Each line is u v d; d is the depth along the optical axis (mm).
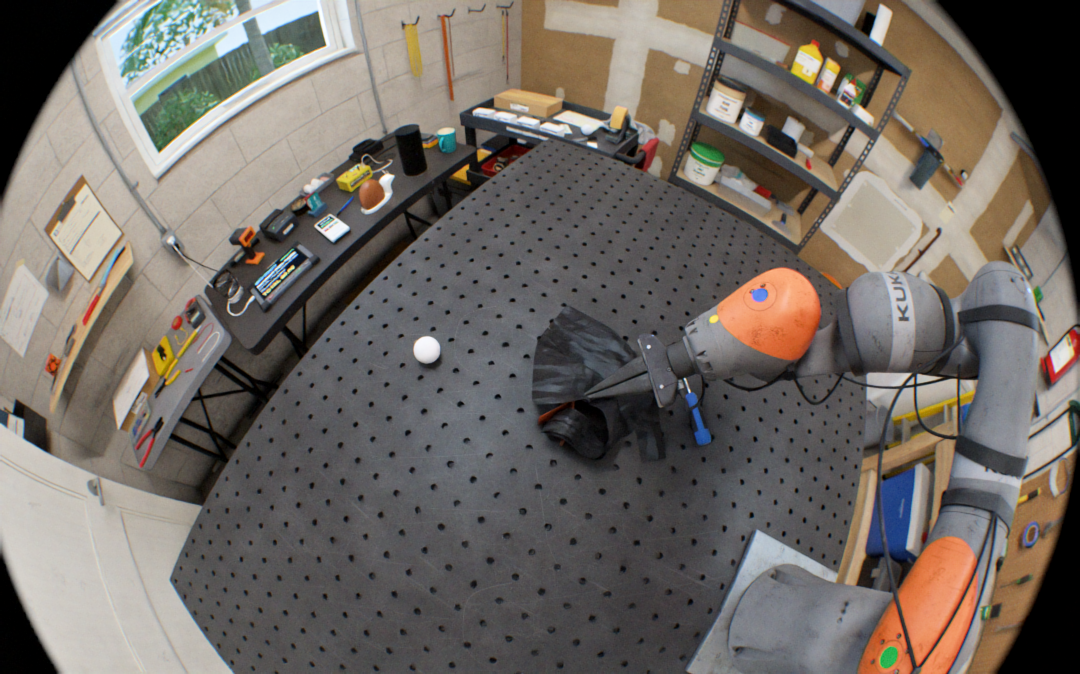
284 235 1016
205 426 1231
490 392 630
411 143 1025
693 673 396
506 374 646
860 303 277
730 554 502
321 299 1669
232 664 346
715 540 515
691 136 1649
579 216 849
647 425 606
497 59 1603
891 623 138
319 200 1056
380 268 1735
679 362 458
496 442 591
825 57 705
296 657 390
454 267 760
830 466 569
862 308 273
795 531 510
